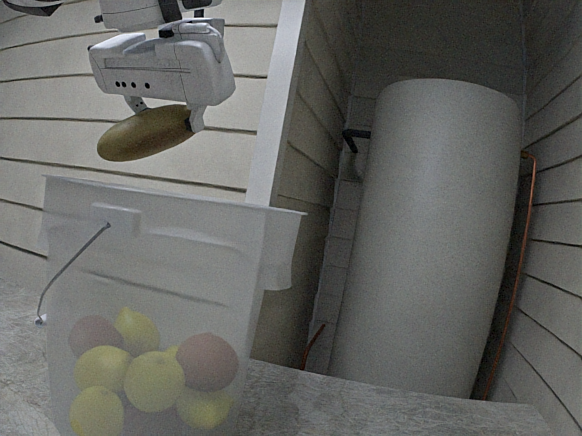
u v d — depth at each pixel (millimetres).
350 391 725
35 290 1168
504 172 1235
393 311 1274
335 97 1610
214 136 1021
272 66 965
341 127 1922
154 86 442
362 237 1423
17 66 1224
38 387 515
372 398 702
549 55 1397
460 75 1883
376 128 1439
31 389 502
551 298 1183
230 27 1019
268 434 536
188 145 1036
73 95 1141
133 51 413
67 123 1150
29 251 1189
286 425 570
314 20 1141
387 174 1343
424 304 1232
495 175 1221
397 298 1270
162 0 361
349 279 1473
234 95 1006
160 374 386
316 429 568
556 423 845
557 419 852
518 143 1284
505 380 1404
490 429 587
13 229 1200
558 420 842
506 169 1240
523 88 1788
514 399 1260
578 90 1103
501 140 1220
